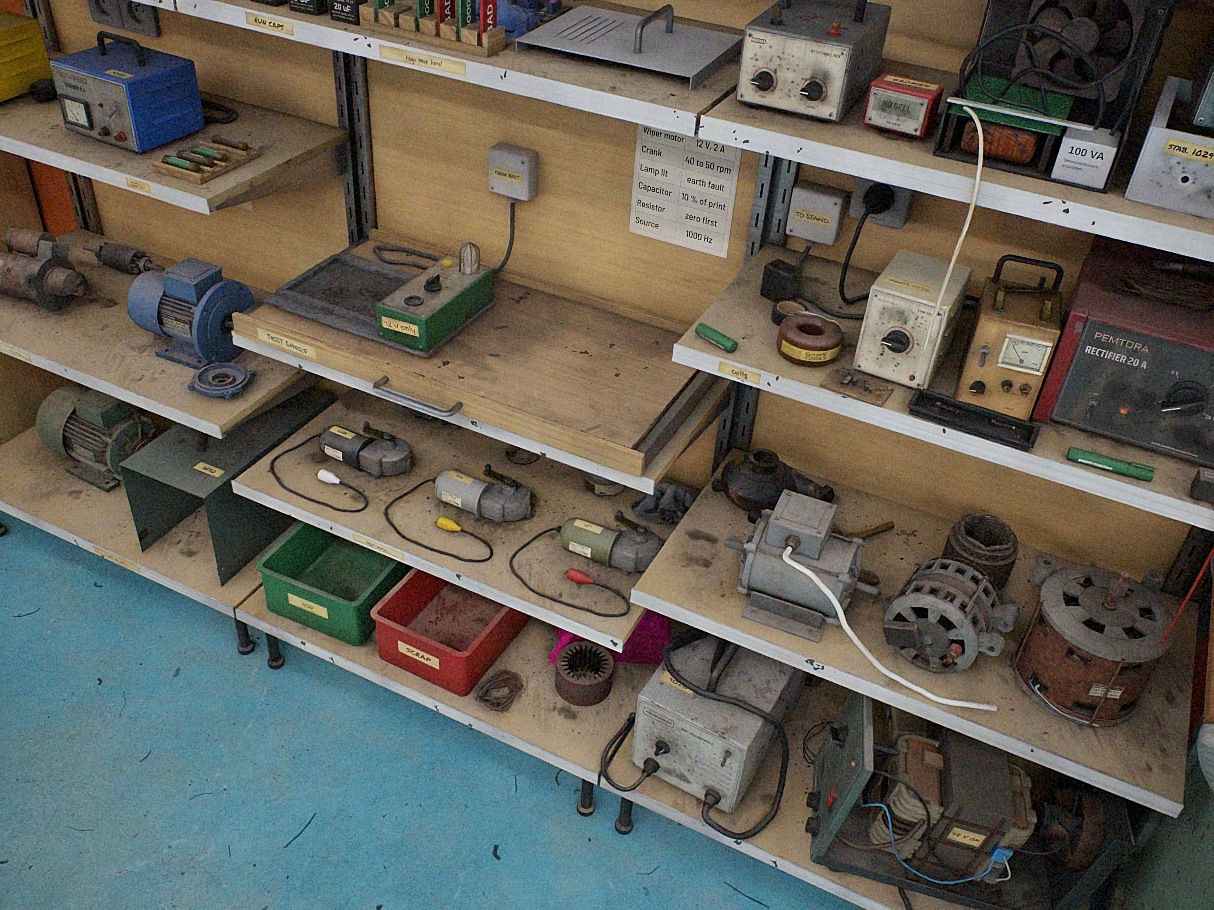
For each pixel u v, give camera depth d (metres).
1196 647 1.796
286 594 2.097
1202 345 1.238
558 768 2.124
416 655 2.011
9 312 2.204
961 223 1.613
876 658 1.606
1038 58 1.281
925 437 1.384
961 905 1.749
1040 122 1.197
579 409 1.687
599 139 1.810
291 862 1.929
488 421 1.703
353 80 1.950
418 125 1.958
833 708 2.056
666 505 2.001
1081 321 1.283
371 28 1.465
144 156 1.858
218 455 2.167
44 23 2.220
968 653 1.521
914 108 1.238
